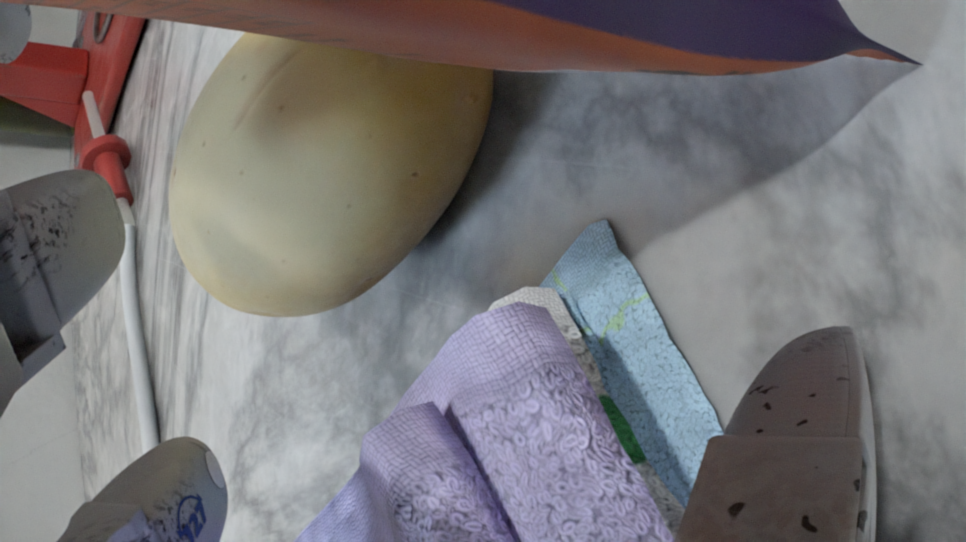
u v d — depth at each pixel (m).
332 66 0.150
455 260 0.193
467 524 0.105
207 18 0.082
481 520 0.106
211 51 0.376
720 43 0.086
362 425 0.224
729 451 0.069
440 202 0.173
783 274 0.121
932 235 0.100
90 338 0.591
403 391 0.208
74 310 0.123
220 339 0.328
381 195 0.160
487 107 0.170
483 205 0.186
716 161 0.133
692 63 0.087
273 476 0.274
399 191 0.161
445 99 0.157
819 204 0.116
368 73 0.150
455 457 0.112
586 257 0.151
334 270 0.171
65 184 0.126
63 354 0.667
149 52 0.499
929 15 0.100
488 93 0.169
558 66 0.093
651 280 0.143
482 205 0.186
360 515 0.145
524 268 0.172
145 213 0.458
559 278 0.157
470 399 0.117
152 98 0.474
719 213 0.132
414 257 0.208
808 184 0.118
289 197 0.157
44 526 0.570
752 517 0.061
